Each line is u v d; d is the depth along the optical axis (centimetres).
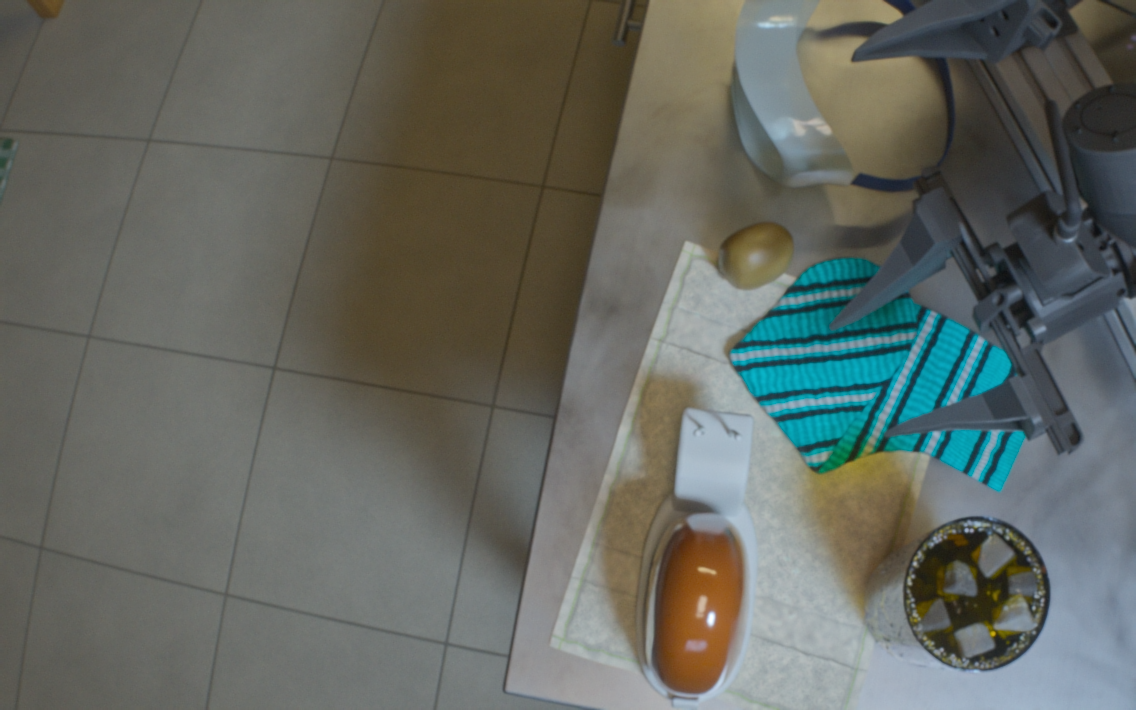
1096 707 78.0
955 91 84.8
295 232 172.5
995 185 83.6
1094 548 79.7
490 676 163.4
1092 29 86.3
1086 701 78.0
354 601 164.3
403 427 168.4
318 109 175.9
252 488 166.2
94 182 173.0
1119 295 63.2
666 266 81.7
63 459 165.8
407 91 176.8
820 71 84.6
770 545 78.8
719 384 80.4
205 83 176.3
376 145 175.1
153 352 168.9
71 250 171.1
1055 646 78.5
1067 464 80.6
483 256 172.8
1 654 160.5
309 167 174.3
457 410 169.1
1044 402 64.2
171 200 172.8
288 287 171.1
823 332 80.4
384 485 167.0
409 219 173.4
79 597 162.6
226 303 170.5
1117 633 78.8
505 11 179.5
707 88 84.0
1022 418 62.5
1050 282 55.8
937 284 82.2
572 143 176.1
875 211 82.9
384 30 178.4
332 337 170.1
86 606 162.4
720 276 81.5
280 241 172.2
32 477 165.1
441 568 165.5
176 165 173.8
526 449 168.5
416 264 172.3
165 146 174.3
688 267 81.6
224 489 166.1
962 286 82.3
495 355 170.5
